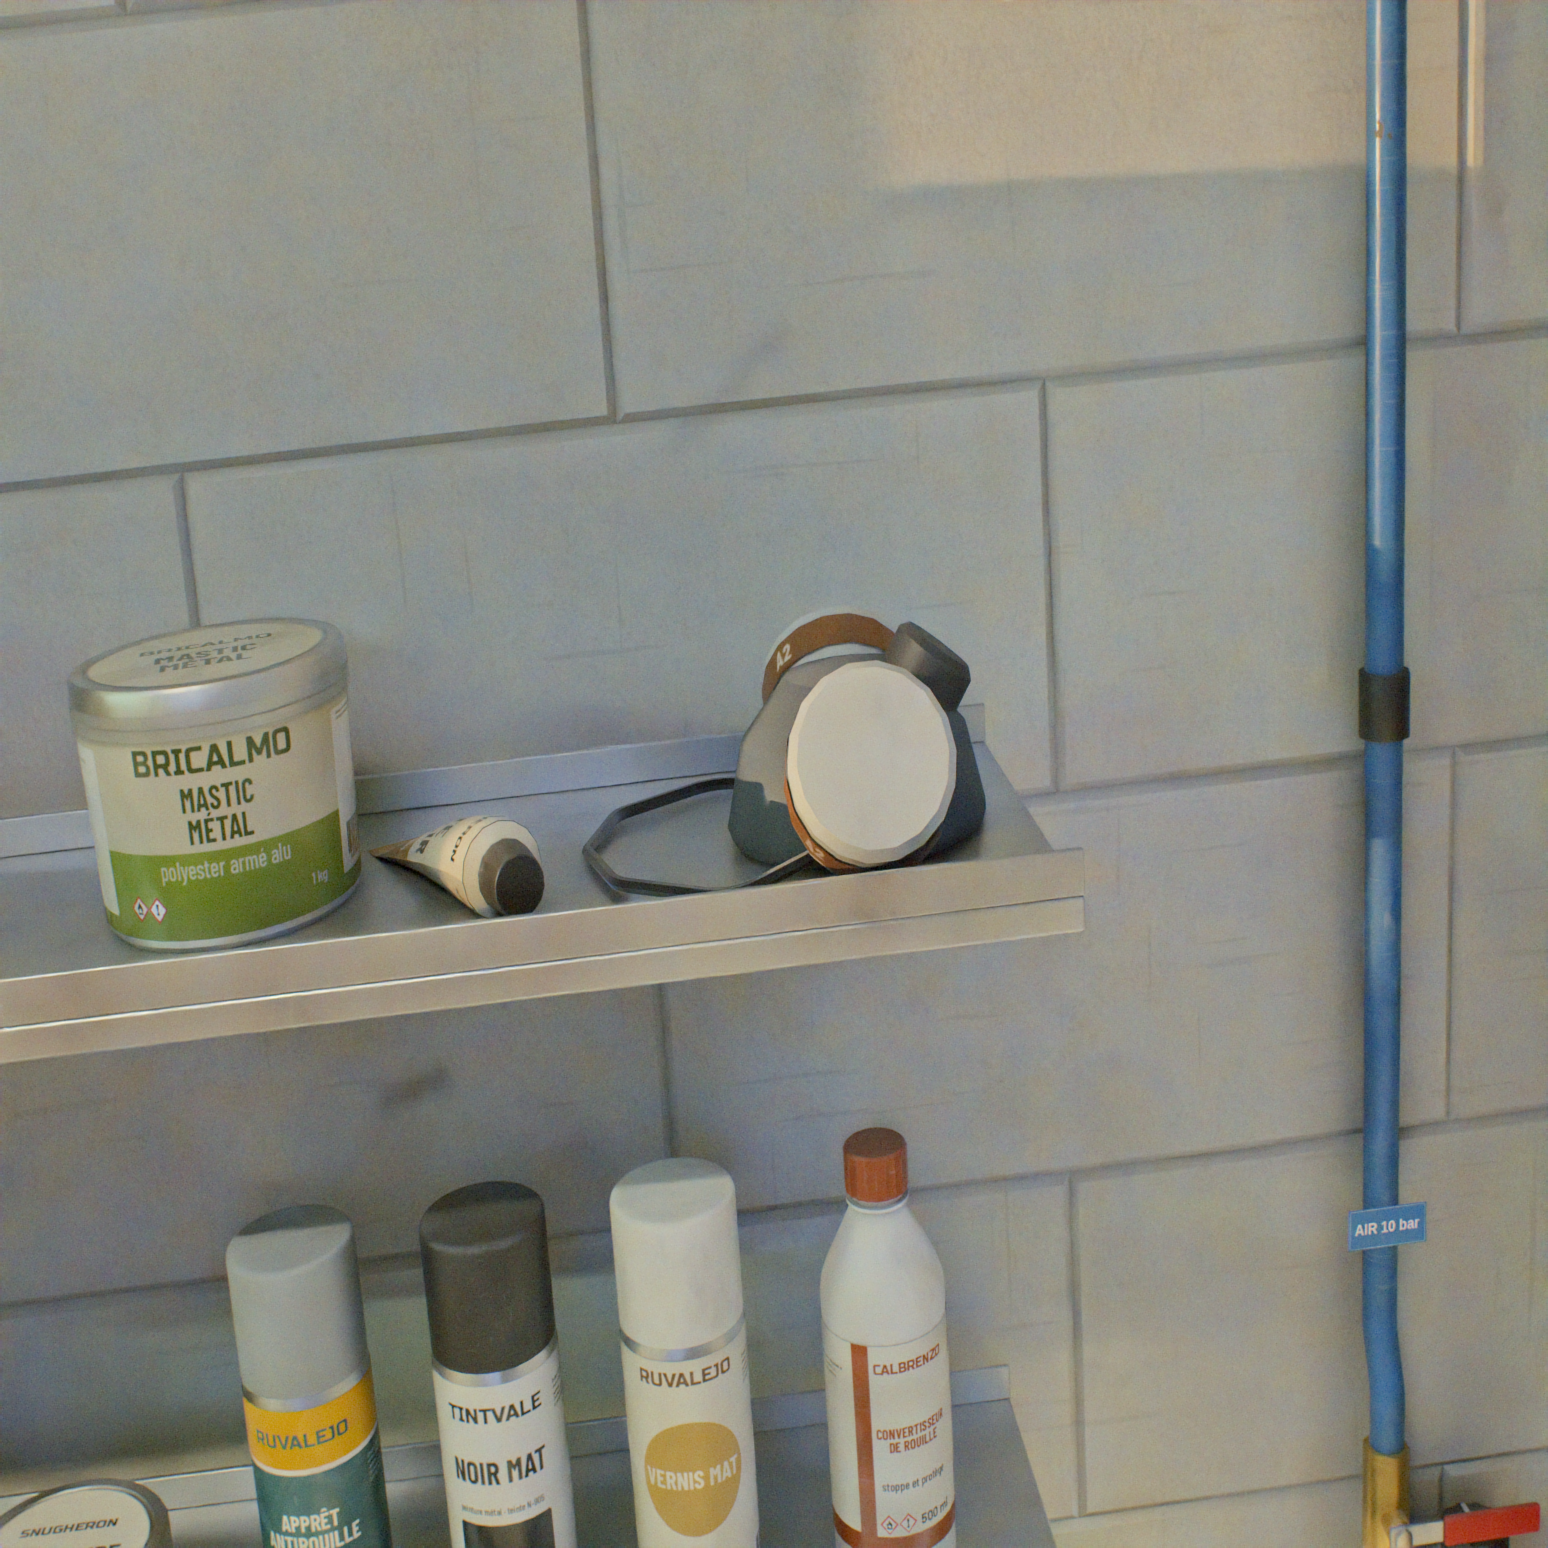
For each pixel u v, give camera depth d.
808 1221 1.161
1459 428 1.091
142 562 1.049
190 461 1.040
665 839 0.966
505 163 1.021
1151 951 1.142
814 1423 1.149
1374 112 1.015
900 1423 0.984
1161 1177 1.173
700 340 1.048
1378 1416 1.160
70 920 0.936
